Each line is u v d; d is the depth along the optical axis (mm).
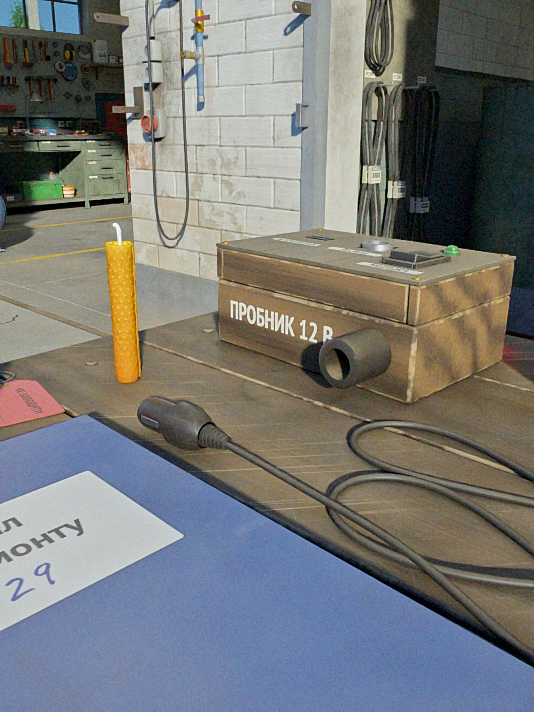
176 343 564
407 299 419
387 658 206
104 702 189
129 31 2525
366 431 400
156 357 529
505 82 3517
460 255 495
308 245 535
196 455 370
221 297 555
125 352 466
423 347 431
